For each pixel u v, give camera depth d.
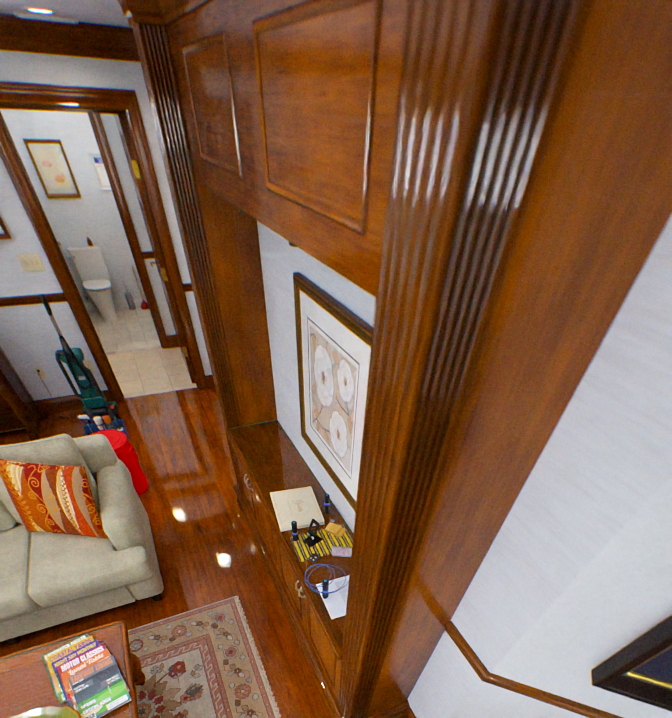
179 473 3.420
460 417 0.602
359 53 0.552
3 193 2.809
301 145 0.773
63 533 2.184
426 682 1.703
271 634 2.418
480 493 0.793
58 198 4.930
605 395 0.630
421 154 0.393
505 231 0.421
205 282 1.905
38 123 4.453
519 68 0.325
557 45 0.324
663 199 0.466
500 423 0.653
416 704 1.908
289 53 0.710
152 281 4.555
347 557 1.851
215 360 2.193
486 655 1.196
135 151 2.961
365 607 1.030
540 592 0.902
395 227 0.455
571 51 0.326
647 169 0.430
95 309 5.886
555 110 0.354
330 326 1.406
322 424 1.810
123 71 2.636
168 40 1.346
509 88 0.330
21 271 3.139
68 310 3.437
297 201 0.850
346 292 1.274
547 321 0.531
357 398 1.392
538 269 0.466
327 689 2.031
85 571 2.092
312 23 0.625
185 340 4.066
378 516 0.779
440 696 1.612
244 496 2.952
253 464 2.297
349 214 0.698
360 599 1.045
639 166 0.424
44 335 3.496
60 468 1.975
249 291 2.006
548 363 0.593
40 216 2.955
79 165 4.803
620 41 0.335
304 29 0.648
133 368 4.702
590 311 0.550
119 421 3.660
